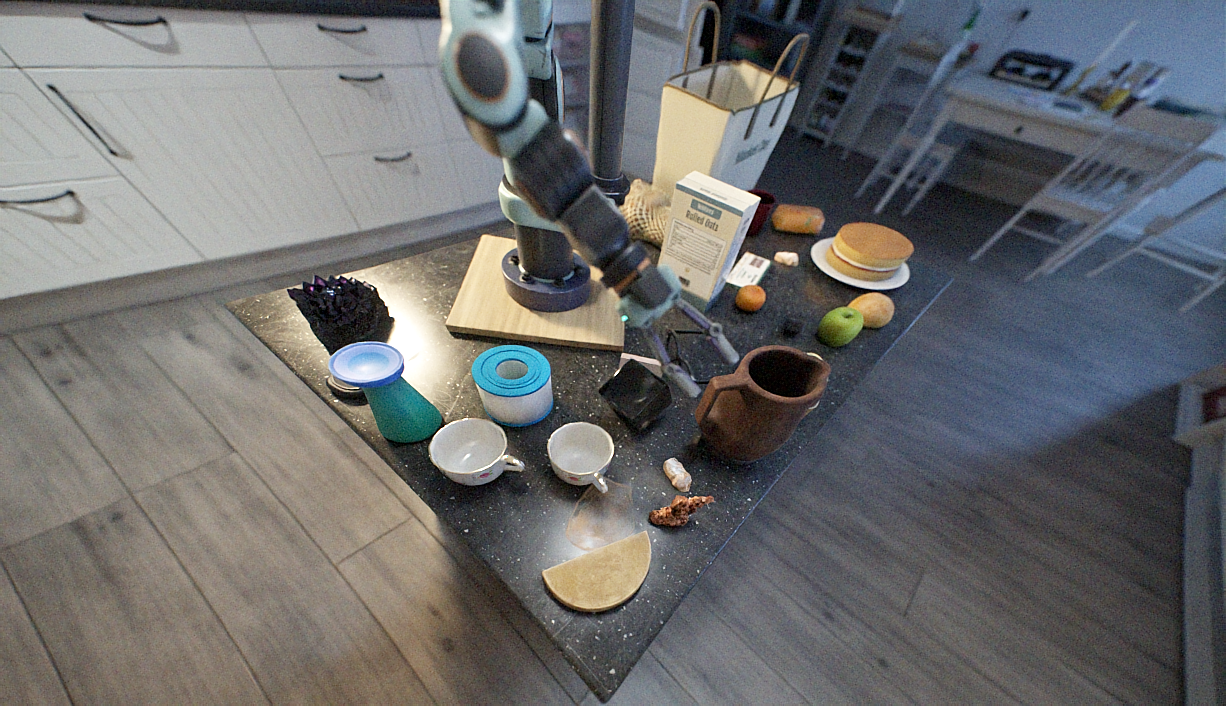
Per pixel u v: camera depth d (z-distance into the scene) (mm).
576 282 709
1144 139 2465
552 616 430
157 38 1362
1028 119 2688
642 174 2703
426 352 638
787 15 3878
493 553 461
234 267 1855
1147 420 2174
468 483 474
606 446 525
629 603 448
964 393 2147
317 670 1094
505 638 1176
